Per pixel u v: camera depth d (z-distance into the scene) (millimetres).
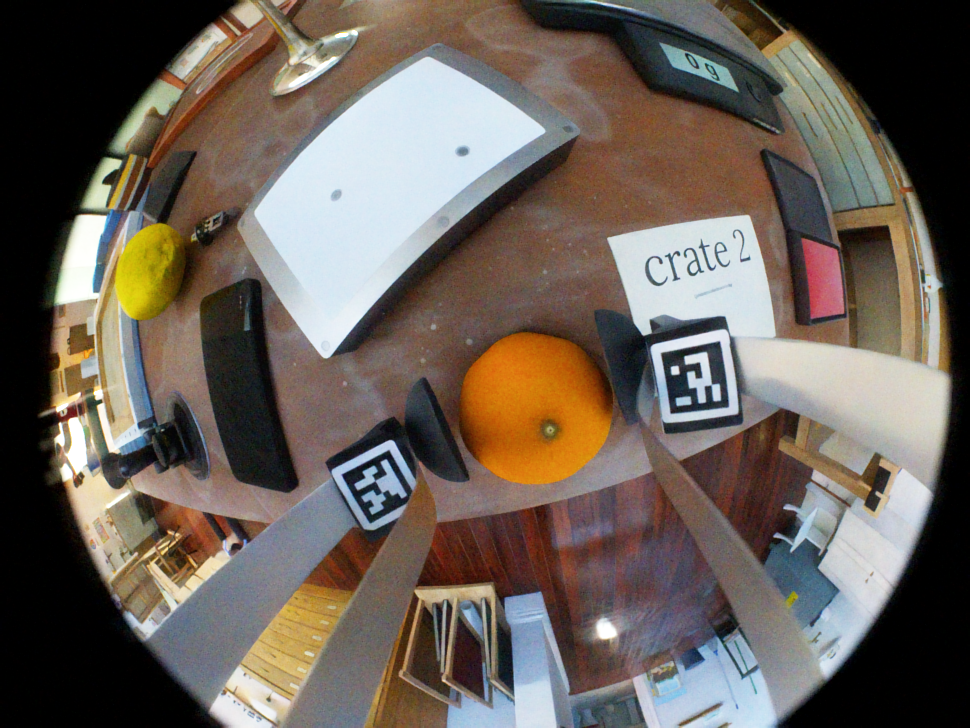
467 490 141
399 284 104
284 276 94
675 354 52
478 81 79
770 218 114
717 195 113
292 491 142
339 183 87
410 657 698
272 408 128
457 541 1032
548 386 81
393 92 79
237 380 116
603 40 88
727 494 1045
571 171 113
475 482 141
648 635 1321
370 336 126
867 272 466
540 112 84
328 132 81
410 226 93
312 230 91
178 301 115
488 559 1056
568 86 101
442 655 714
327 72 88
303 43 56
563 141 87
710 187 112
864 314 574
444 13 79
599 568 1091
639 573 1119
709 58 65
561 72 98
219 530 974
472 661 911
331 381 129
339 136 82
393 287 101
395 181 89
